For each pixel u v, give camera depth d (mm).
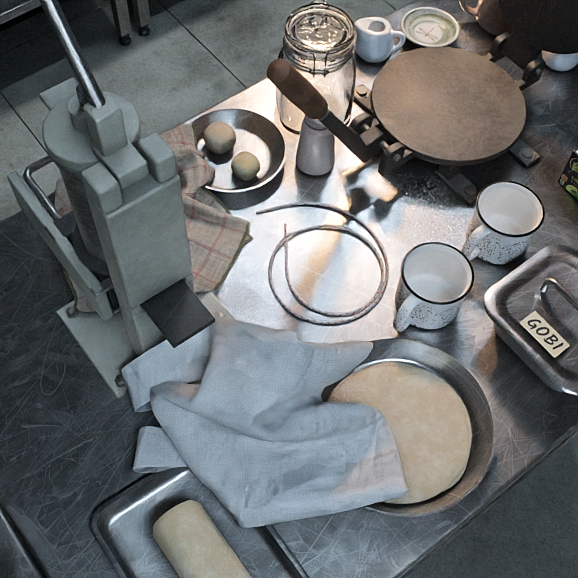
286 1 2600
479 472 934
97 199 702
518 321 987
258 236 1116
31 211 936
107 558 895
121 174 708
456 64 1213
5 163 2243
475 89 1188
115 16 2388
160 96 2379
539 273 1022
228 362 868
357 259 1101
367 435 939
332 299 1068
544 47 1163
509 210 1117
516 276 1014
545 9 1140
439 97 1178
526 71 1190
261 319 1051
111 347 1016
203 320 862
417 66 1209
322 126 1086
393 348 1020
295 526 919
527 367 1025
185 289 881
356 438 938
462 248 1066
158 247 805
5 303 1054
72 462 949
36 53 2461
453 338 1043
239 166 1137
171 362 947
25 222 1119
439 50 1227
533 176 1180
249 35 2516
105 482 939
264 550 902
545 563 1727
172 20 2544
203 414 873
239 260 1096
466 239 1121
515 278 1013
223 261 1090
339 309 1061
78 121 722
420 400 982
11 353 1018
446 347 1037
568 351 967
